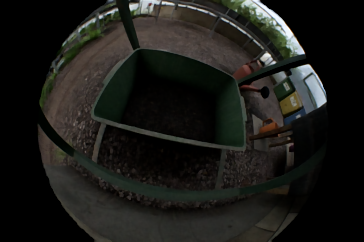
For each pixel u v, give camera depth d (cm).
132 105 35.0
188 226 17.8
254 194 43.3
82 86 31.3
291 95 79.0
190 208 32.2
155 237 9.6
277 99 121.4
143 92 38.1
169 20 111.1
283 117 110.3
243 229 10.4
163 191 18.4
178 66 35.5
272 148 63.6
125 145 33.8
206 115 43.5
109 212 12.0
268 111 79.4
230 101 37.0
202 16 110.8
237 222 16.4
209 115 44.0
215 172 40.8
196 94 45.6
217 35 135.1
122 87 27.9
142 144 35.9
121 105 31.1
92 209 7.5
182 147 40.5
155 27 77.2
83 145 25.7
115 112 27.8
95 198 13.7
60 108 19.7
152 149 36.8
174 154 38.7
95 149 27.4
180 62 33.4
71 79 26.5
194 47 72.0
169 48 60.1
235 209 28.2
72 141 22.6
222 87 42.9
